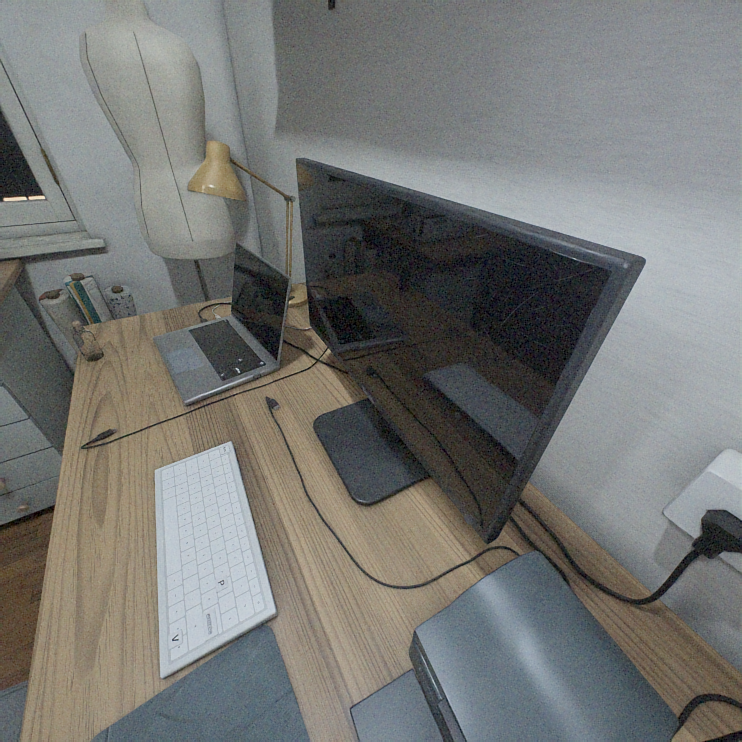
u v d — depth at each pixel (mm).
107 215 1394
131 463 592
